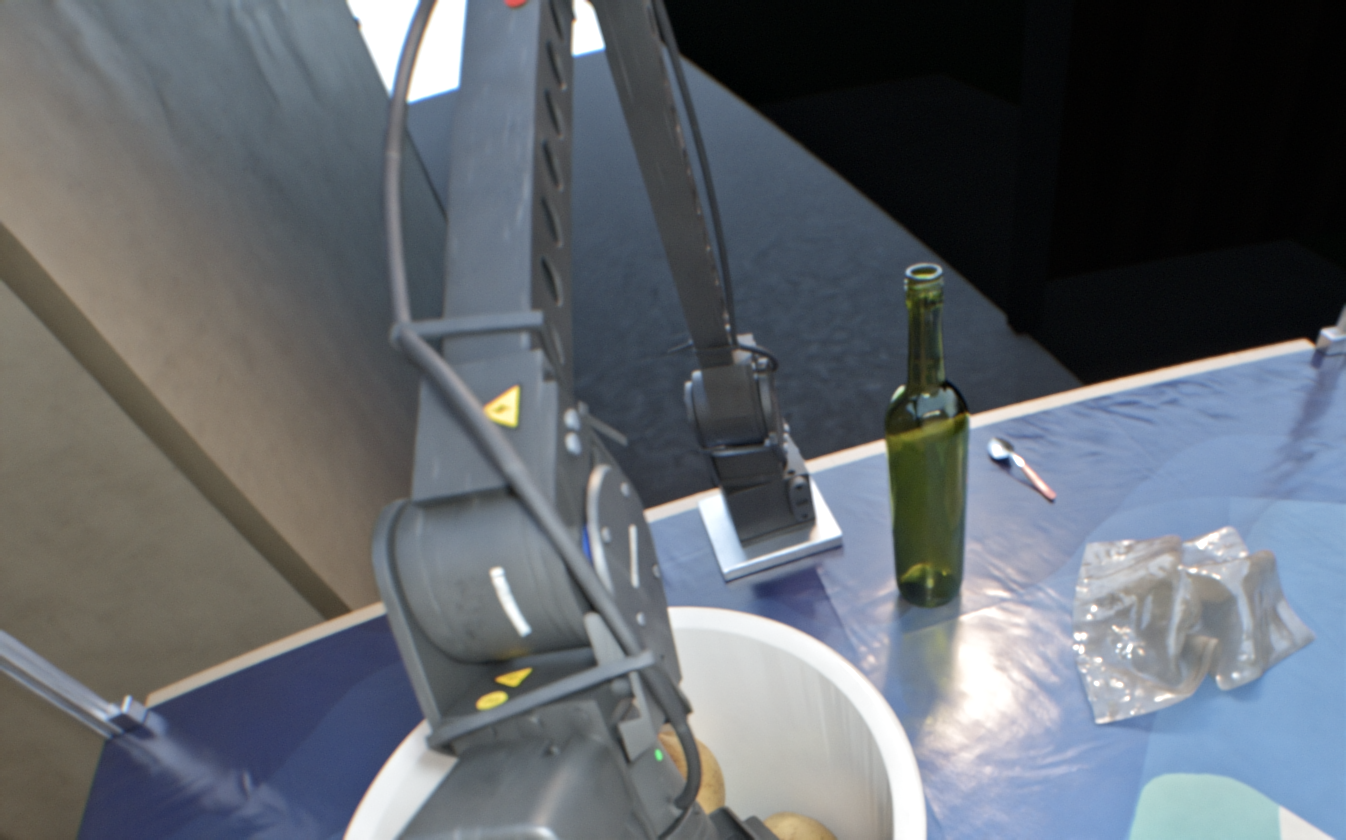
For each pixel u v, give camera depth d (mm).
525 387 189
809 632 691
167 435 1041
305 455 1439
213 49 1380
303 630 1345
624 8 336
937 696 639
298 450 1414
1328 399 848
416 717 678
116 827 641
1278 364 896
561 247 227
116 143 984
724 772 452
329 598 1421
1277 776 572
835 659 318
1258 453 794
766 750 422
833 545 750
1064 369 2245
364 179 2317
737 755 435
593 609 206
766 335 2516
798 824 435
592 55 6613
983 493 784
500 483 185
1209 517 740
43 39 875
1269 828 548
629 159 4014
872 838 396
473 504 189
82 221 877
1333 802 556
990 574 715
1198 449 804
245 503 1192
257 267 1404
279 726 690
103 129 958
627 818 226
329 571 1415
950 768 599
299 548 1321
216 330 1196
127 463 964
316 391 1565
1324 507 739
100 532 1023
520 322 188
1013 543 737
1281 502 747
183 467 1093
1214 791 569
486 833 177
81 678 1205
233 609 1244
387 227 185
